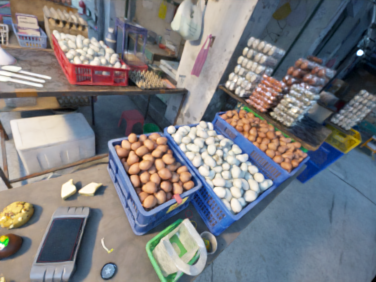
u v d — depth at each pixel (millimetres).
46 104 1695
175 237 670
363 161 4560
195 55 1657
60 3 1460
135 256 581
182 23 1345
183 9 1300
